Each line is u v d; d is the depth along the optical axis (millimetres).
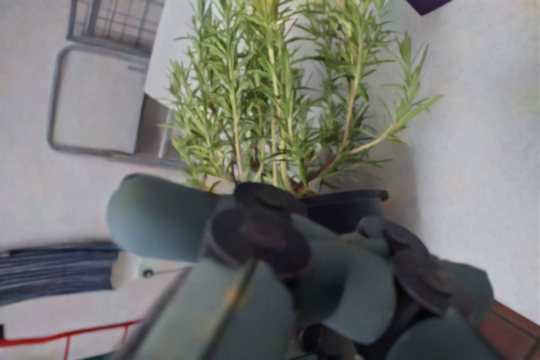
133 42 1234
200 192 57
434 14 247
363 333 52
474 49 223
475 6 222
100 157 1281
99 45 692
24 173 1153
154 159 1355
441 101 244
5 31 981
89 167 1322
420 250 65
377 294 51
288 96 171
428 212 250
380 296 51
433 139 249
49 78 1086
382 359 52
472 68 224
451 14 235
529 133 195
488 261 212
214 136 216
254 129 285
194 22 257
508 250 202
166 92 657
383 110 283
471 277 63
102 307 1622
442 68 243
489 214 214
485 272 67
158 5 1186
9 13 975
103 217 1447
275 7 193
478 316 62
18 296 1252
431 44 250
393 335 51
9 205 1160
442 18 241
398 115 210
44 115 1125
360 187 298
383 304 50
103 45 698
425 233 250
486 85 217
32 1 988
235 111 205
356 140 238
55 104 1137
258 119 243
